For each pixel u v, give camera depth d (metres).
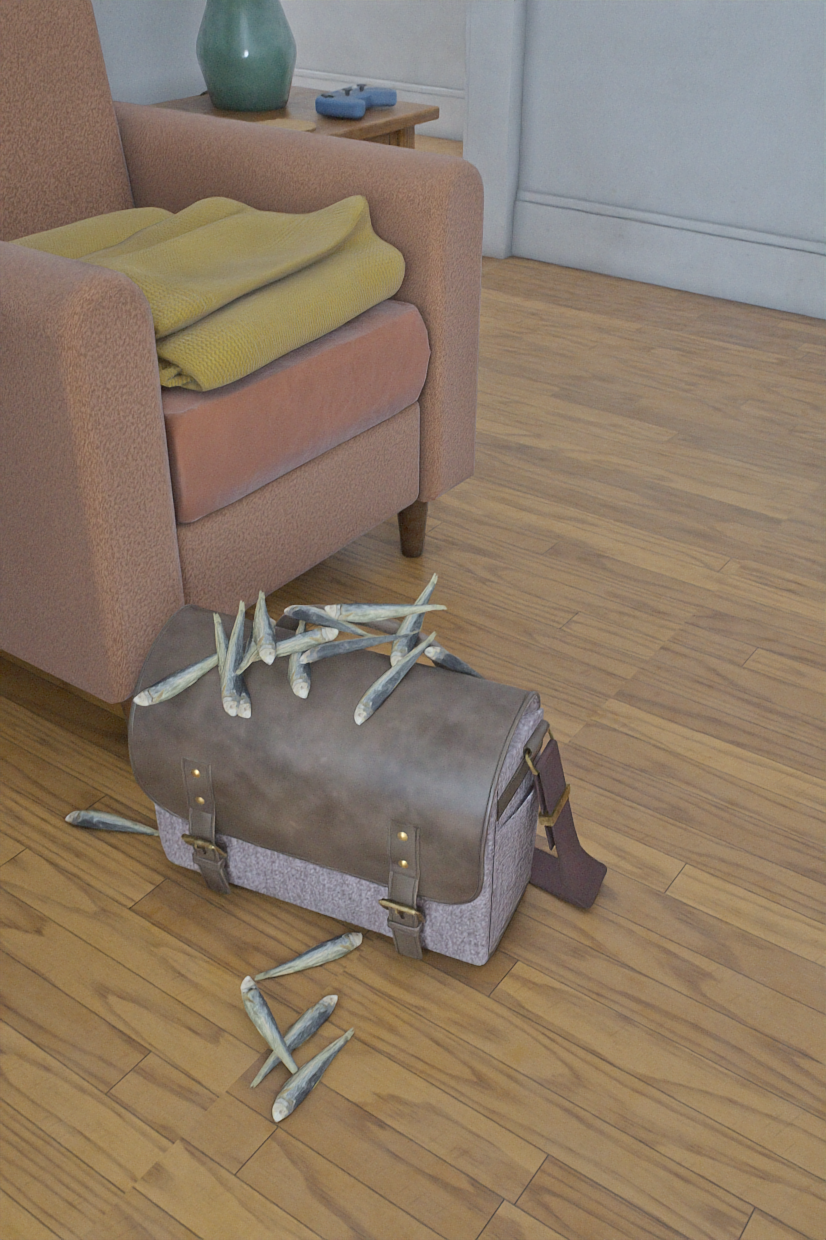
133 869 1.348
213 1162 1.053
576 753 1.527
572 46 2.997
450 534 2.001
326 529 1.645
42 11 1.708
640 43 2.899
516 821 1.174
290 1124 1.084
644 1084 1.123
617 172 3.072
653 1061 1.145
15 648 1.472
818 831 1.412
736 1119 1.094
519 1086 1.120
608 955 1.252
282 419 1.476
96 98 1.806
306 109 2.095
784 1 2.680
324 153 1.687
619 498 2.117
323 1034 1.166
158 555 1.359
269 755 1.164
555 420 2.395
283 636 1.217
